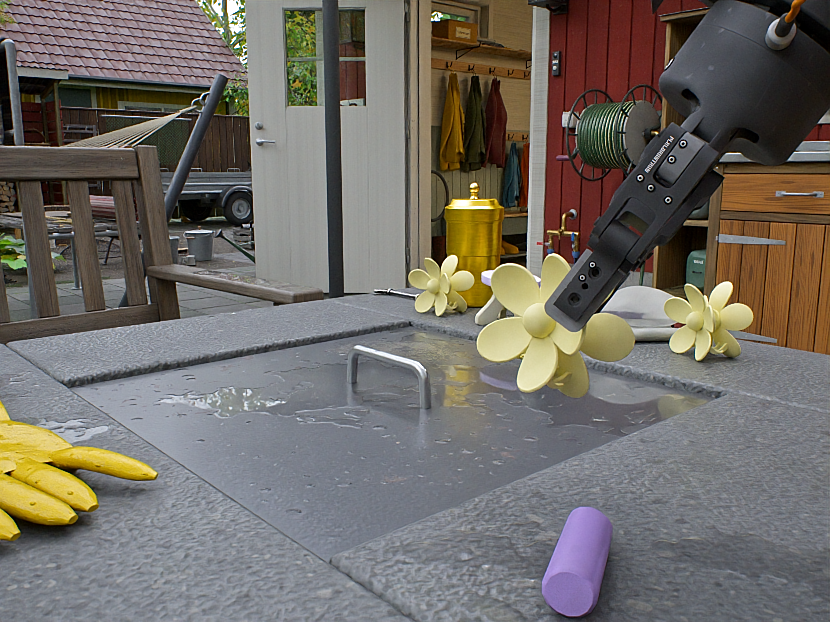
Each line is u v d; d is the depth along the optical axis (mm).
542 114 4132
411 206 5075
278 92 4892
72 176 1597
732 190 2796
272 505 429
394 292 1091
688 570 344
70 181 1602
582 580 300
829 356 740
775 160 360
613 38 3756
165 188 10914
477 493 445
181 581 335
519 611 312
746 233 2776
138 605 316
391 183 4970
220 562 351
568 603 304
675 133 320
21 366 702
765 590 327
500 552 360
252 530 382
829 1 323
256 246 5084
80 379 672
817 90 339
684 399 627
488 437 538
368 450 513
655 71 3608
